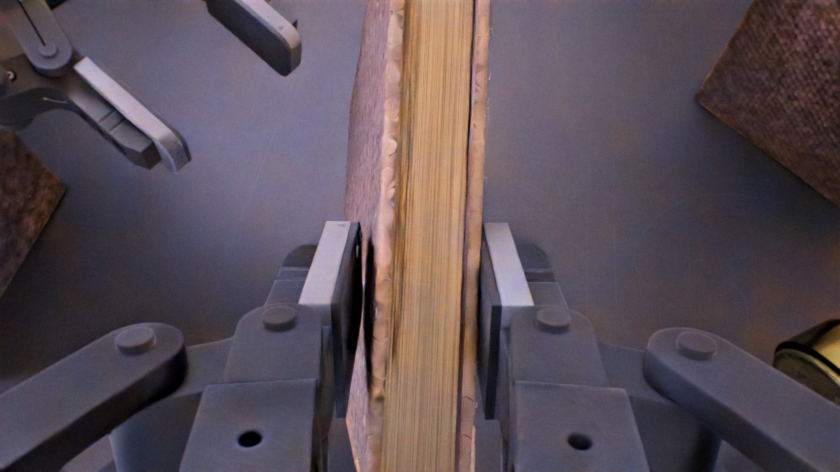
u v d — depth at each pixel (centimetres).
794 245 38.6
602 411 6.8
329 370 10.0
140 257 38.2
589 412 6.8
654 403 8.6
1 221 35.6
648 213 39.5
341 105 42.8
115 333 9.1
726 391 8.0
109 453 33.6
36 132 41.9
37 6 19.4
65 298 37.1
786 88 37.2
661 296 37.2
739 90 39.7
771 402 7.8
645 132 42.0
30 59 18.9
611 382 8.9
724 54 38.9
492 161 41.0
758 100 39.1
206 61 44.4
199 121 42.3
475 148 11.8
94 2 46.6
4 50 44.7
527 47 44.9
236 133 41.9
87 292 37.3
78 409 7.6
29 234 38.0
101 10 46.3
